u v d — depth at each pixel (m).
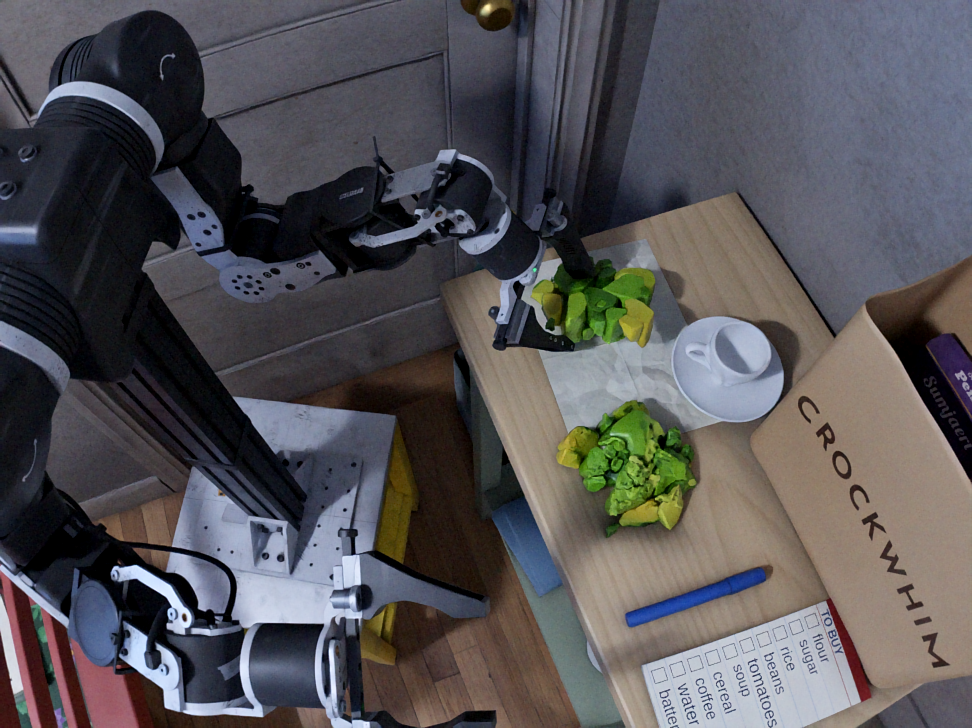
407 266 1.399
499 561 1.504
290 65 0.884
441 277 1.479
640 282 0.738
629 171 1.160
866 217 0.670
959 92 0.499
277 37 0.838
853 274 0.720
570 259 0.741
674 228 0.835
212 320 1.297
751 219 0.845
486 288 0.792
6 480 0.357
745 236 0.833
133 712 0.934
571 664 1.206
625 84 1.002
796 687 0.596
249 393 1.554
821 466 0.592
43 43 0.702
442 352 1.728
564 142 1.050
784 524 0.674
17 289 0.378
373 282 1.401
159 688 1.356
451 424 1.644
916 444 0.458
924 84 0.532
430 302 1.530
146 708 0.994
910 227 0.614
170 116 0.501
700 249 0.822
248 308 1.311
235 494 0.906
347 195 0.610
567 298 0.754
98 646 0.445
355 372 1.660
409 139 1.104
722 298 0.792
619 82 0.993
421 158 1.153
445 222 0.612
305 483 1.055
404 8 0.875
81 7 0.689
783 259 0.837
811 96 0.681
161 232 0.506
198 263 1.137
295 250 0.630
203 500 1.060
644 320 0.694
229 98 0.888
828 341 0.769
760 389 0.728
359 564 0.438
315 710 1.354
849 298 0.740
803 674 0.601
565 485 0.692
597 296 0.734
